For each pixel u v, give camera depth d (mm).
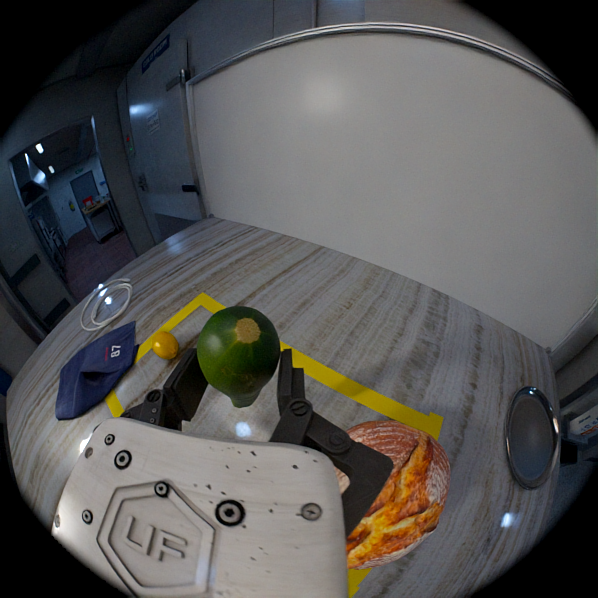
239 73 334
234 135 513
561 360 402
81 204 4085
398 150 335
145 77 492
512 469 135
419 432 207
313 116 372
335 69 254
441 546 90
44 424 147
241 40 332
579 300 175
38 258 798
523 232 251
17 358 306
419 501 109
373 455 62
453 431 236
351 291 485
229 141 539
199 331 395
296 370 112
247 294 476
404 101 247
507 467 149
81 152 2464
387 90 246
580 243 132
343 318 425
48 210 2374
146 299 463
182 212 1244
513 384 268
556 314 251
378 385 316
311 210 574
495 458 174
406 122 280
